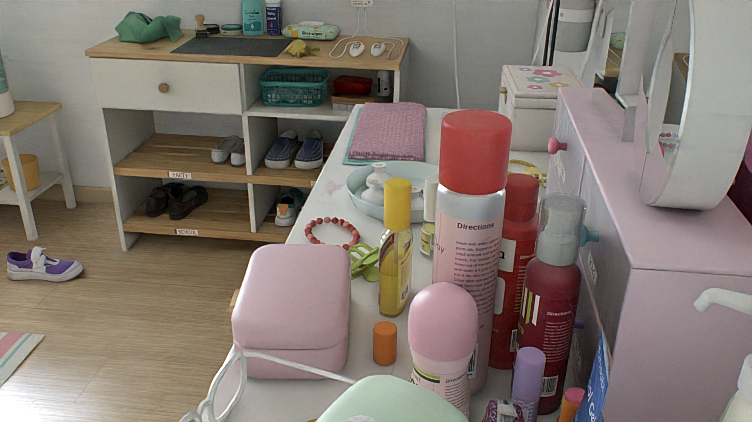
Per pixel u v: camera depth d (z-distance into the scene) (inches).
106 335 80.14
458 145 16.43
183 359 76.40
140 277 91.69
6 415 68.16
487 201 16.97
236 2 95.47
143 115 100.26
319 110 87.05
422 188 32.52
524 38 92.93
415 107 42.39
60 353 77.03
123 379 73.25
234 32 93.23
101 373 74.07
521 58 94.14
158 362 75.87
